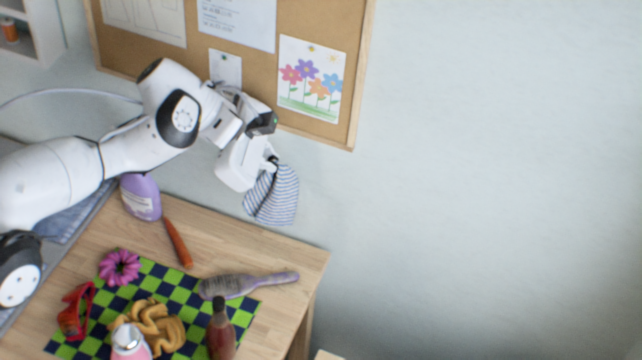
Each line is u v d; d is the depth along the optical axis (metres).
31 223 1.147
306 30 1.410
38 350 1.630
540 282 1.671
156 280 1.761
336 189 1.709
